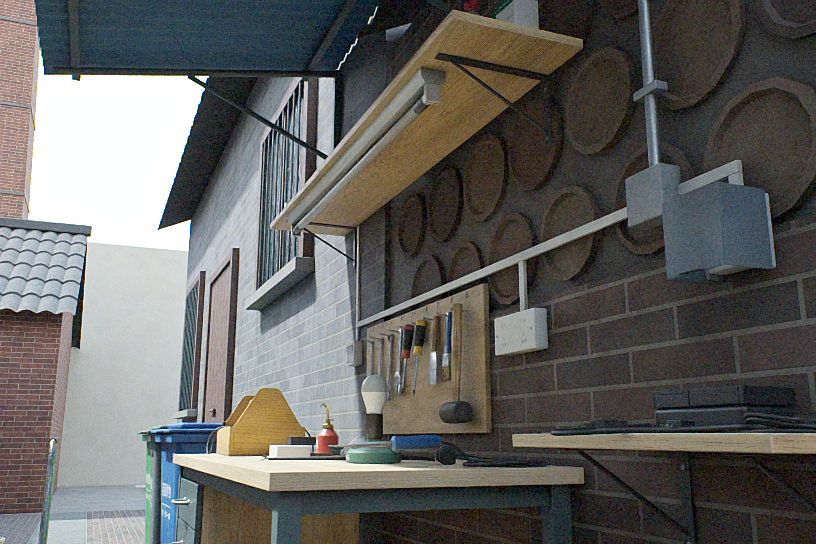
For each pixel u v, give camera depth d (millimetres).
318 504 1258
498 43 1544
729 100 1207
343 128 3168
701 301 1199
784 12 1119
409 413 2219
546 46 1556
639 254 1377
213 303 6169
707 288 1189
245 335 4878
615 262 1439
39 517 8443
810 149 1054
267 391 2289
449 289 2046
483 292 1852
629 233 1396
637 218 1290
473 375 1864
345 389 2850
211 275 6278
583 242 1525
